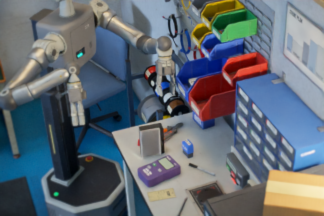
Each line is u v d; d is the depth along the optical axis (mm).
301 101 2265
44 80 2614
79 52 2998
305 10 2118
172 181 2644
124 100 4747
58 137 3383
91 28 3055
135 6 4265
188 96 2774
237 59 2519
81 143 4302
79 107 2653
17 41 4482
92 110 4640
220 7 2624
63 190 3520
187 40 3155
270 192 1729
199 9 2711
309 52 2143
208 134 2920
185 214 2473
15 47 4500
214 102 2637
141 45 3054
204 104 2766
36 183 3948
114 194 3494
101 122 4509
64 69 2633
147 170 2636
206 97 2792
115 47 4055
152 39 2982
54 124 3330
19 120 4543
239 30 2469
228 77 2474
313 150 2061
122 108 4656
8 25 4389
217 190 2573
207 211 1898
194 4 2701
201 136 2908
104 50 4167
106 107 4671
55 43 2832
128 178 3071
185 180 2648
